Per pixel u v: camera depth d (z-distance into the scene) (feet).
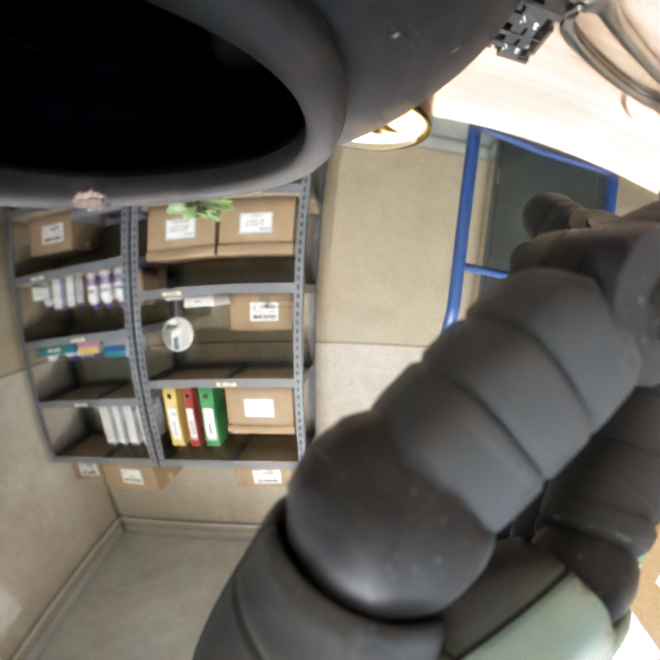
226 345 5.282
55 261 3.374
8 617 2.116
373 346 5.934
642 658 1.855
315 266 5.007
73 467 4.296
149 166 0.237
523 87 0.602
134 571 5.307
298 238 3.731
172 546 6.267
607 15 0.277
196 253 3.545
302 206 3.545
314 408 6.127
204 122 0.300
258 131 0.326
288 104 0.323
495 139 4.282
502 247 4.446
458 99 0.707
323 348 5.747
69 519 4.382
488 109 0.746
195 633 4.581
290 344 5.573
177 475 6.097
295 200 3.578
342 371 6.014
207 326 5.038
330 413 6.321
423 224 5.117
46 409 3.796
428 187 4.822
